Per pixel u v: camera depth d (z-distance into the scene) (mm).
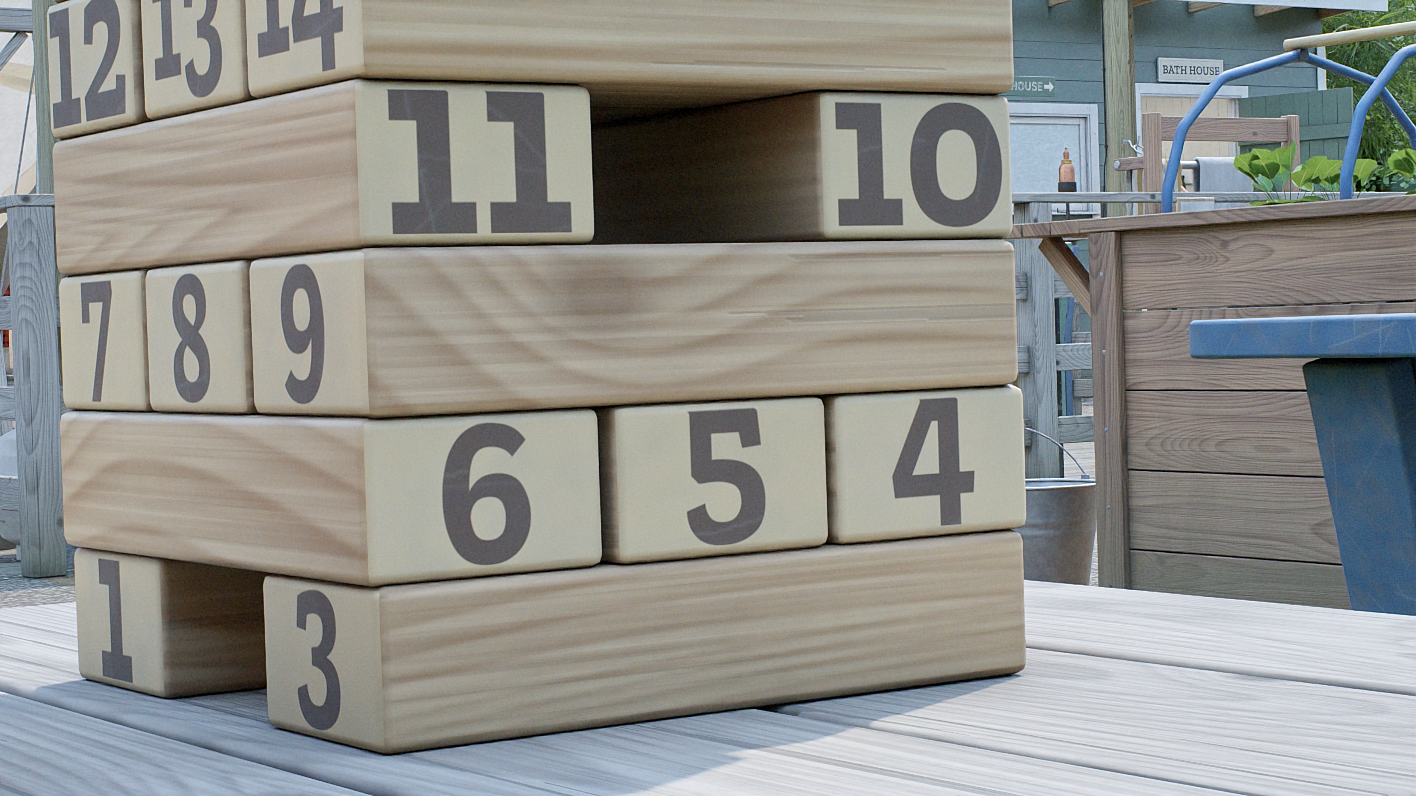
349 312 608
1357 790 527
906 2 685
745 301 658
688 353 649
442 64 612
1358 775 544
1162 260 4744
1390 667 700
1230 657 730
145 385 712
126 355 720
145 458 708
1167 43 18393
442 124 615
